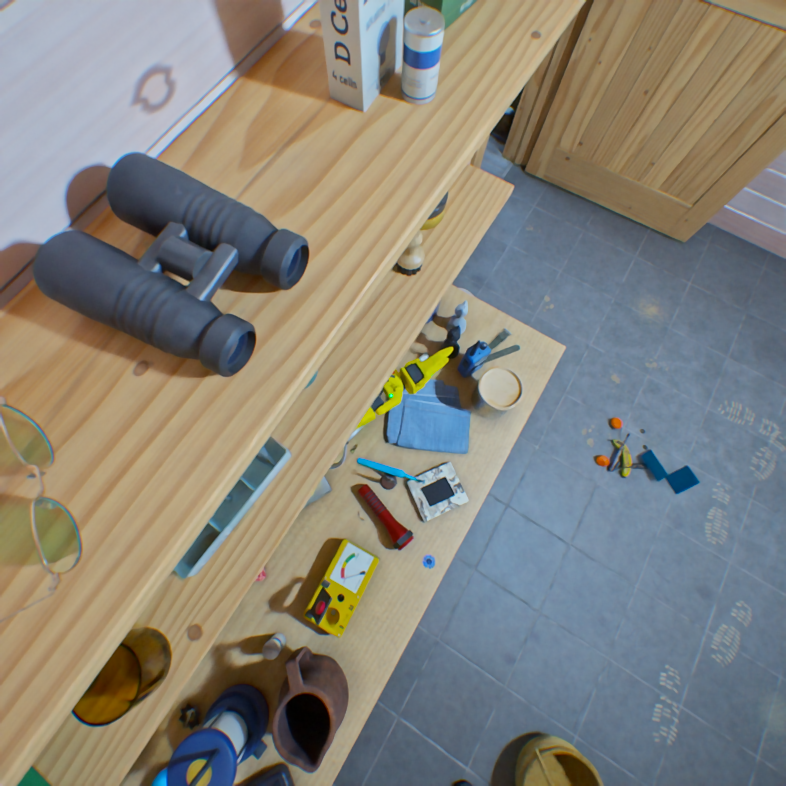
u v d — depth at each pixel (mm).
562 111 1964
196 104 381
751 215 2107
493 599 1682
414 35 332
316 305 320
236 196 351
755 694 1592
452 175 367
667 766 1519
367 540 918
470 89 392
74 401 295
